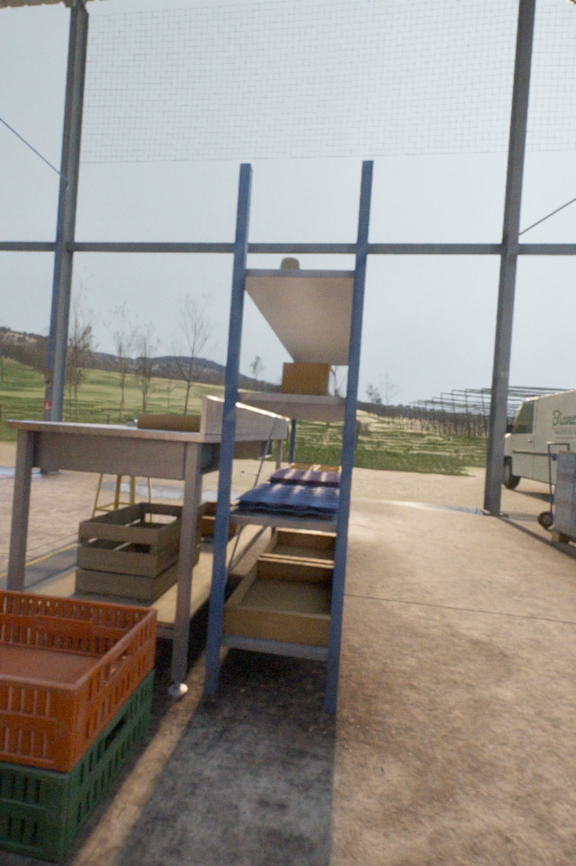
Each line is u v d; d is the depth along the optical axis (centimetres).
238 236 142.4
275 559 206.6
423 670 166.2
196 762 113.3
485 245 576.1
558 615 231.1
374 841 94.8
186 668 156.5
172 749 117.3
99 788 99.4
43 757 87.5
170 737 121.7
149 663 122.1
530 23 555.3
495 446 555.3
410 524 450.9
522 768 119.3
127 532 157.5
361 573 278.4
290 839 93.9
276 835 94.6
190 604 144.0
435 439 2958.0
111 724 102.0
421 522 466.1
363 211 136.5
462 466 1613.0
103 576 158.7
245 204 142.2
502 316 575.2
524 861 92.8
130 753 113.3
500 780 114.5
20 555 150.5
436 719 137.6
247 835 94.1
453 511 556.0
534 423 791.6
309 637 144.4
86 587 159.7
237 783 107.6
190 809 99.5
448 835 97.5
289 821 98.2
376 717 136.4
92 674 92.1
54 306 648.9
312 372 146.1
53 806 85.6
